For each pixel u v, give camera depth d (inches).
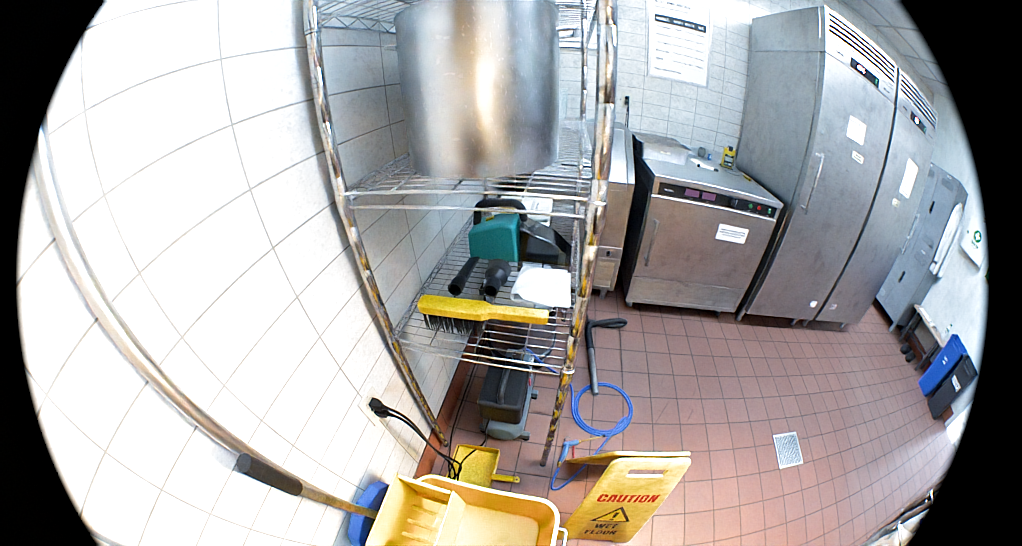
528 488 38.49
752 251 49.23
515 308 25.30
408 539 24.37
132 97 3.17
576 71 63.17
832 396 37.19
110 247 4.03
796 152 35.73
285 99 12.30
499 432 41.09
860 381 36.01
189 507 5.70
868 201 28.29
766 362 50.89
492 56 13.17
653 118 65.49
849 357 43.39
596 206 14.58
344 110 17.72
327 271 19.41
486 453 43.69
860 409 30.25
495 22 11.91
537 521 31.34
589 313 69.60
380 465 27.03
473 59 13.18
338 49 14.80
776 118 40.11
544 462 39.91
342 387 21.58
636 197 61.90
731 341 57.91
